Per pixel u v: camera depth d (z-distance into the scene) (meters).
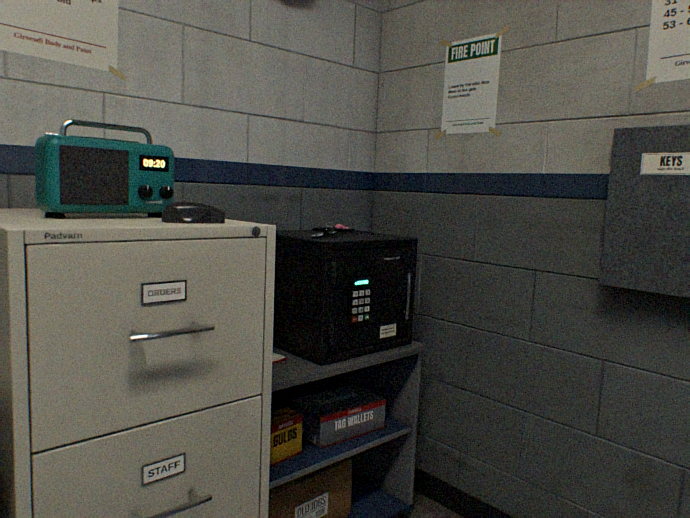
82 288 0.861
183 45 1.551
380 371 1.880
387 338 1.658
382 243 1.591
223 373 1.055
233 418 1.083
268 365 1.126
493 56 1.709
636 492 1.461
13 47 1.272
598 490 1.536
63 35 1.339
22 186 1.319
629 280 1.366
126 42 1.443
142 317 0.933
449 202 1.862
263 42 1.722
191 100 1.583
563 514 1.616
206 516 1.067
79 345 0.868
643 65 1.397
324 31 1.879
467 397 1.847
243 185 1.736
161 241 0.940
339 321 1.514
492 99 1.719
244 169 1.729
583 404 1.555
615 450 1.496
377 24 2.042
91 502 0.910
